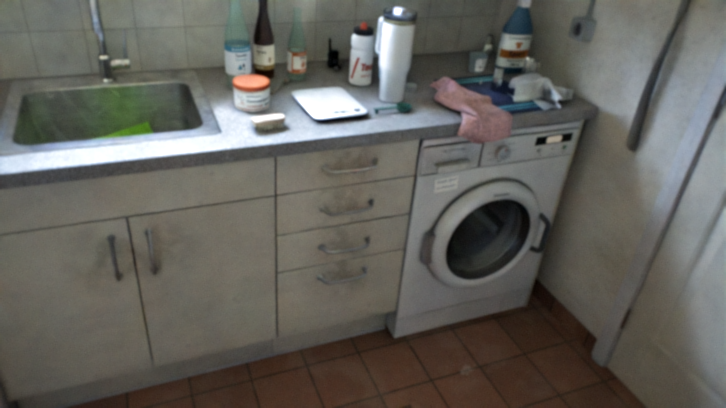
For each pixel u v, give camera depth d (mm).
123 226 1485
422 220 1862
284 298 1831
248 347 1979
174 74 1849
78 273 1509
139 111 1800
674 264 1758
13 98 1606
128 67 1758
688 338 1756
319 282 1851
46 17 1682
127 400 1849
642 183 1822
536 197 2009
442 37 2209
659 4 1675
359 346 2110
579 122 1890
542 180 1974
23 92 1647
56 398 1784
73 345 1624
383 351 2097
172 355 1782
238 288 1738
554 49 2102
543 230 2121
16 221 1374
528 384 2009
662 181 1752
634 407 1955
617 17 1820
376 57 2143
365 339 2142
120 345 1686
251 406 1858
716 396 1700
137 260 1555
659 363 1868
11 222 1371
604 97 1915
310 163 1596
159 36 1824
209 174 1498
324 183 1650
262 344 1996
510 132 1744
